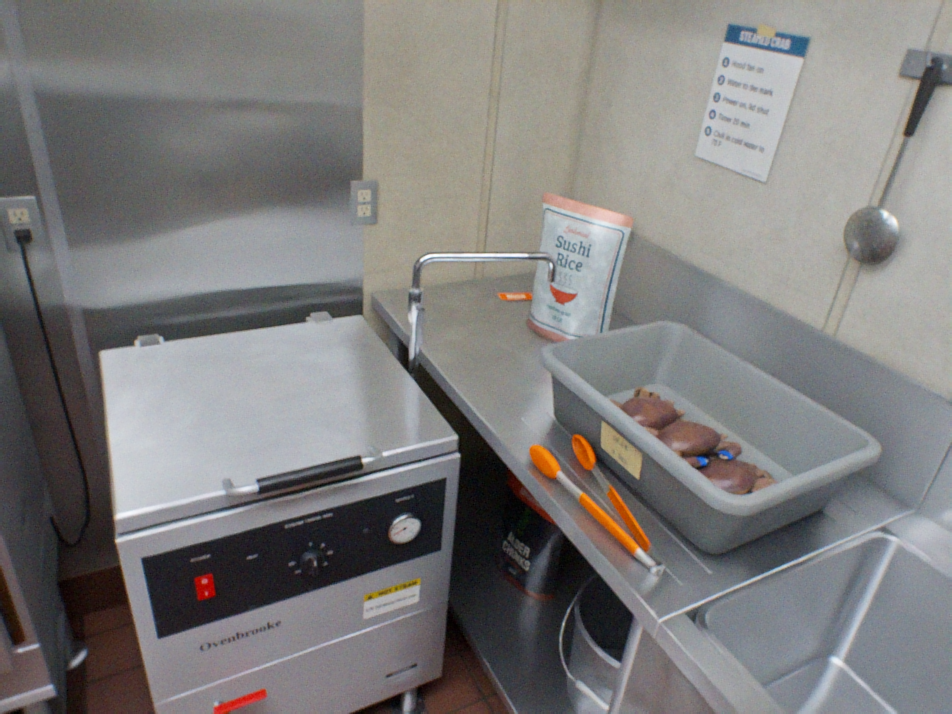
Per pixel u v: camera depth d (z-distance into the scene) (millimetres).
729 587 1054
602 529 1143
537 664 1692
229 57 1478
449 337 1700
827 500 1209
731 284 1571
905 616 1187
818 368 1394
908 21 1153
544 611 1837
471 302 1894
